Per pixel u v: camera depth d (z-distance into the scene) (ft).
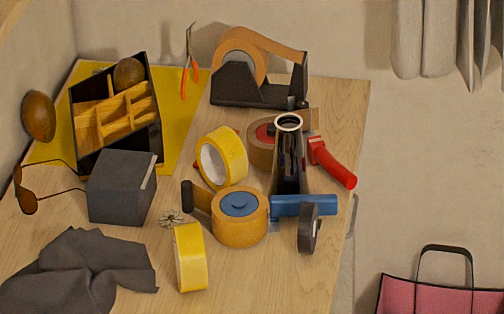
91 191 7.553
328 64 9.060
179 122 8.523
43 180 8.060
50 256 7.260
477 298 9.613
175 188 7.926
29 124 8.259
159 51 9.298
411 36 8.110
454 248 9.537
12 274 7.321
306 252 7.251
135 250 7.425
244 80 8.506
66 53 9.208
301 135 7.544
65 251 7.252
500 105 8.936
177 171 8.073
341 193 7.807
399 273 9.836
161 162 8.055
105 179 7.589
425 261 9.729
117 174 7.625
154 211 7.745
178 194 7.874
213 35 9.138
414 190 9.433
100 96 8.696
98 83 8.645
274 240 7.465
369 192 9.524
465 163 9.228
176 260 7.203
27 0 6.400
